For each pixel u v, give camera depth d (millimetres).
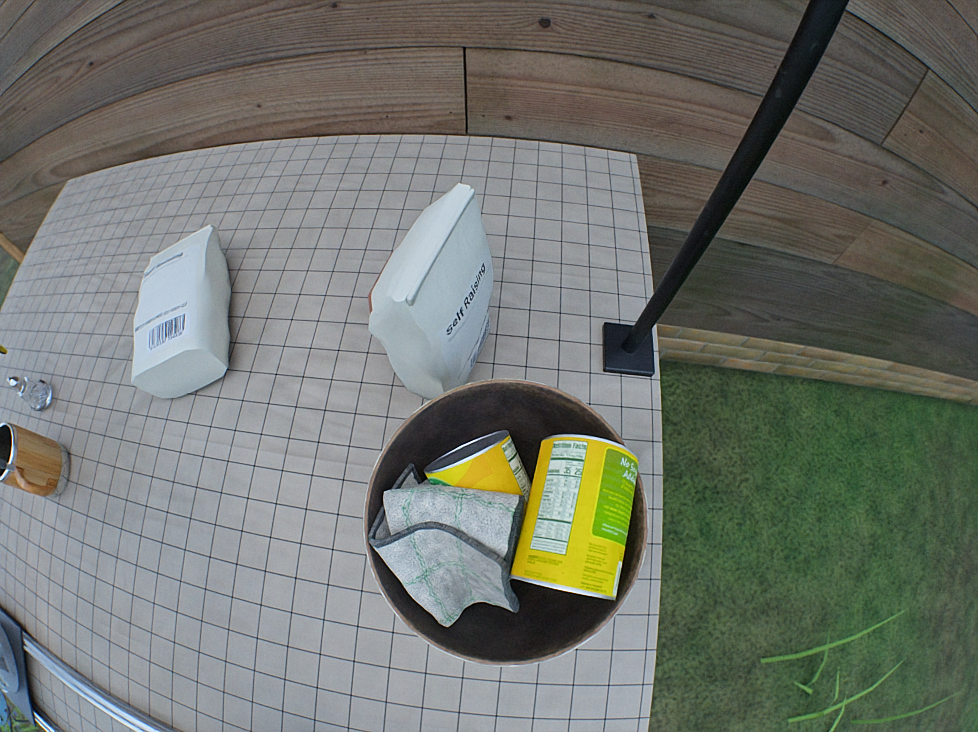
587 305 516
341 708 358
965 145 393
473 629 315
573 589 249
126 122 593
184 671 358
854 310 962
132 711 323
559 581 253
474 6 458
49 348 494
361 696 364
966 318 840
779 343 1189
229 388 474
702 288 1012
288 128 662
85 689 312
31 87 403
